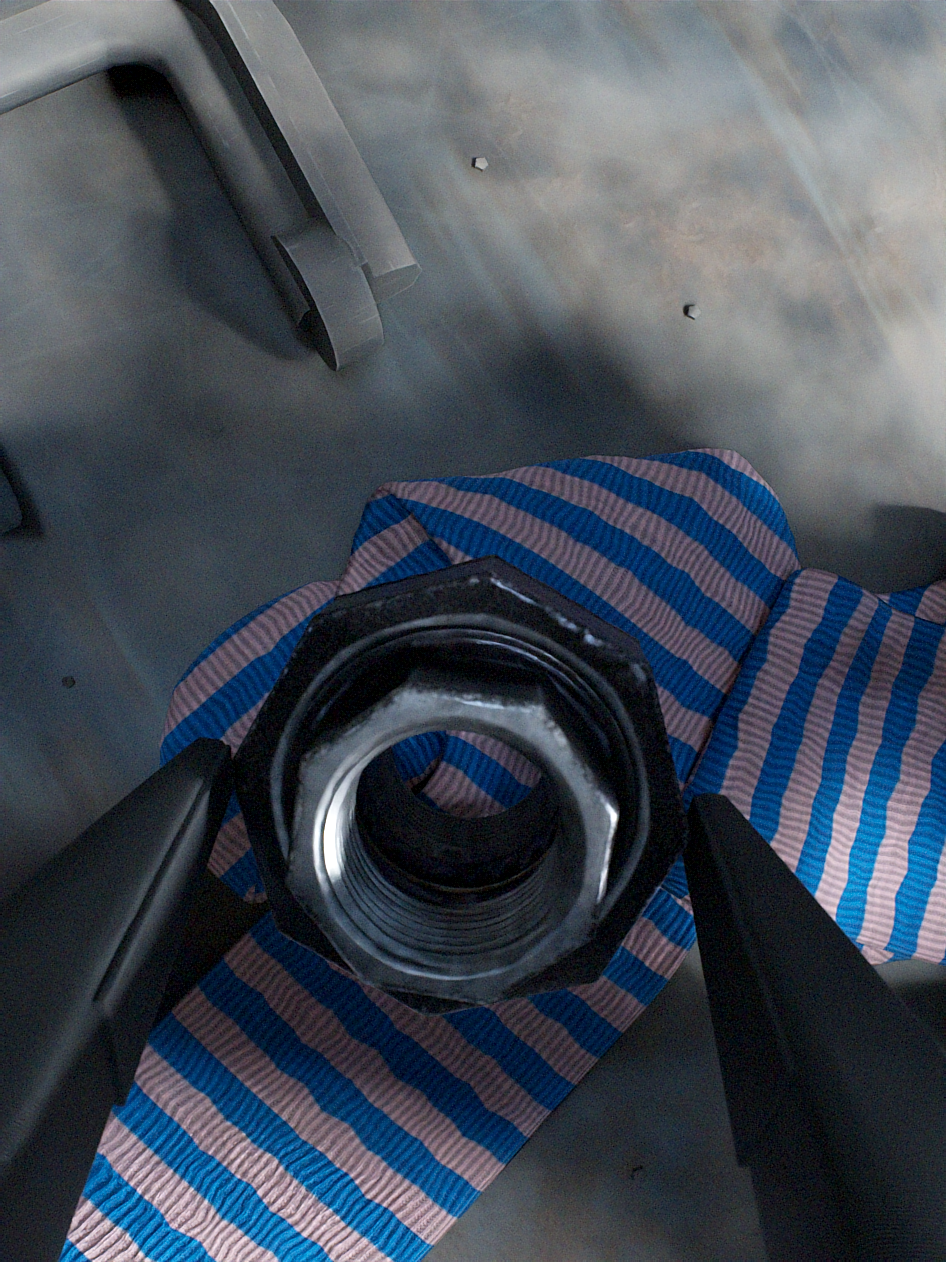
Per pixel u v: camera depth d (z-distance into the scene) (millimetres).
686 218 222
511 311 214
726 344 221
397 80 215
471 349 212
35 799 192
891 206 231
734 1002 106
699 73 226
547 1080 200
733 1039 105
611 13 224
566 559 188
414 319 211
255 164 185
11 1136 73
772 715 200
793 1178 87
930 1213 75
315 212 182
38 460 197
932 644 215
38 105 202
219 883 196
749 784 200
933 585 217
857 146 231
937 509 226
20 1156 73
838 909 208
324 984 194
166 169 206
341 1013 194
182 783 120
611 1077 205
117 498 199
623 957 202
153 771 196
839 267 227
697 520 201
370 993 196
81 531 197
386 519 201
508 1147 198
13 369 198
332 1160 192
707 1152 207
